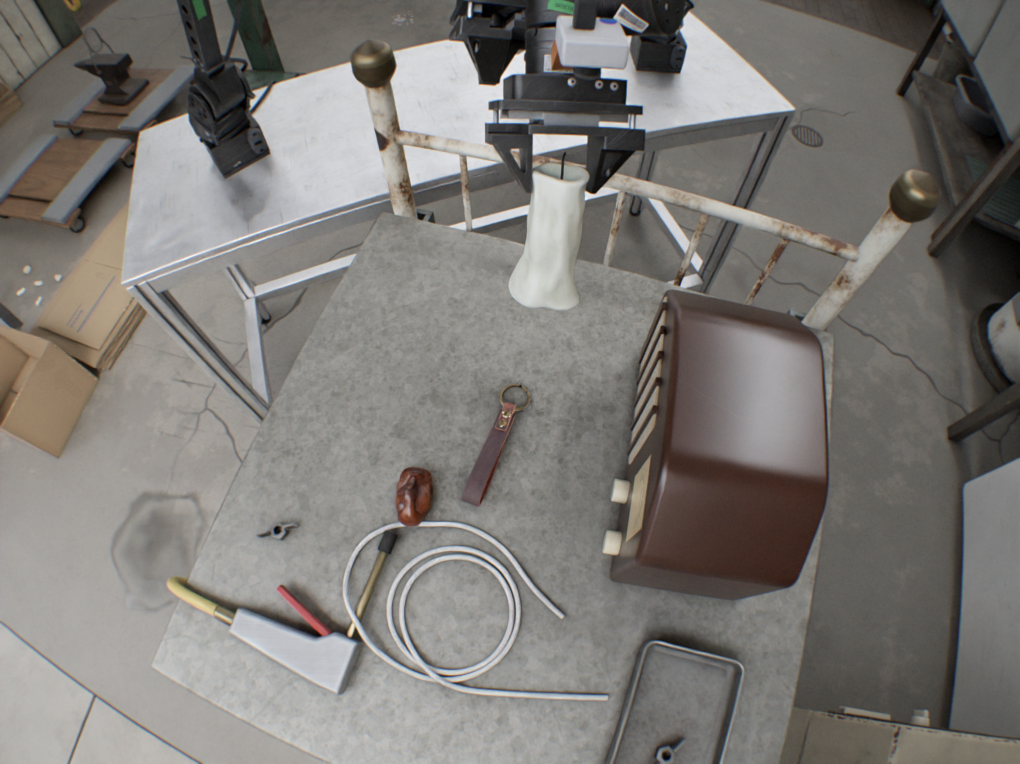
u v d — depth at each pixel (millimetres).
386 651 464
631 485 480
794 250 1704
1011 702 830
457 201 1798
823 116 2077
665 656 455
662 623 473
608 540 466
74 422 1425
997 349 1440
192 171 874
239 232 797
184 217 819
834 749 736
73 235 1807
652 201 1608
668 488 370
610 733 429
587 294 641
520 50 464
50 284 1695
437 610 482
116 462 1378
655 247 1701
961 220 1527
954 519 1269
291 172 857
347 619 477
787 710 429
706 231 1735
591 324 621
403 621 473
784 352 408
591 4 243
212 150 801
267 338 1560
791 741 877
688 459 370
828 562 1239
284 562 501
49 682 1085
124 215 1748
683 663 451
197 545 1277
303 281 1490
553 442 557
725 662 446
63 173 1801
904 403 1439
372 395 583
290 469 545
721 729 418
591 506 526
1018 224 1134
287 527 505
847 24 2547
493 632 473
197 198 839
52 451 1351
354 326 624
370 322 626
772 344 412
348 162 862
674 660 452
